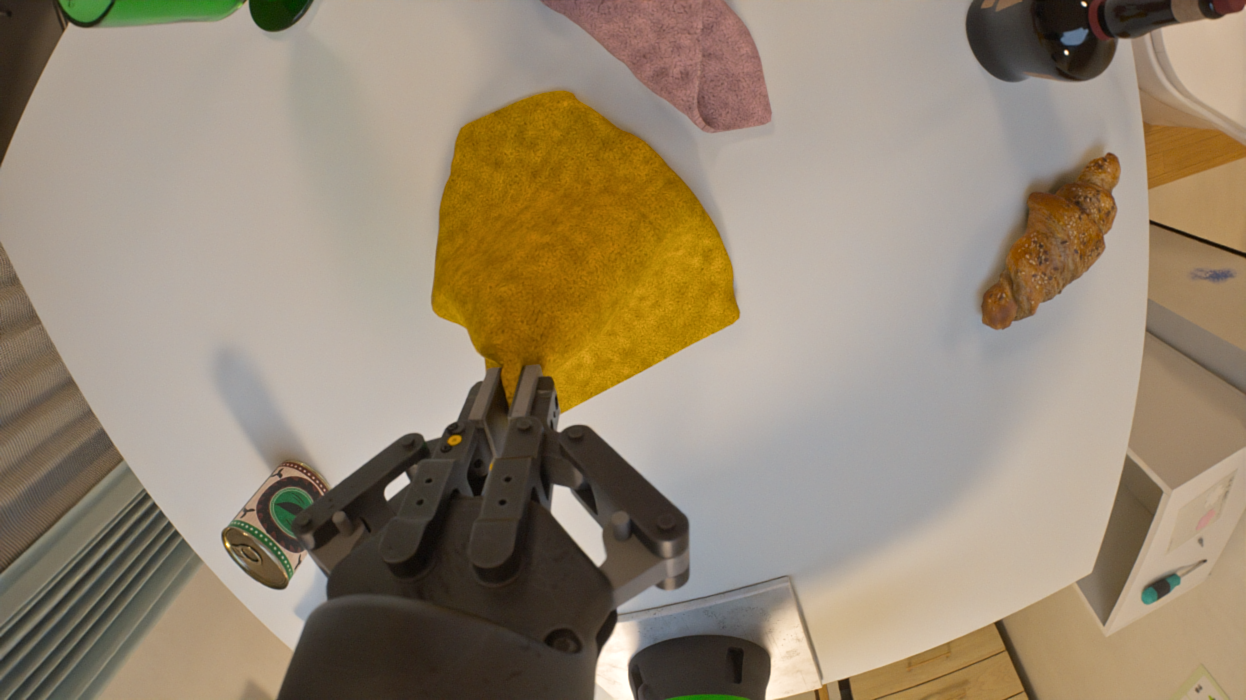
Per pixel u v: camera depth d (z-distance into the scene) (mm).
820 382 333
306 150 282
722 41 235
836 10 228
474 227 281
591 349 326
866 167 269
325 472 408
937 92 242
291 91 263
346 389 364
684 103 244
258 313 340
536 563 124
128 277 334
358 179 291
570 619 109
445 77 261
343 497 146
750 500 382
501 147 270
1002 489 368
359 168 288
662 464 371
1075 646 1051
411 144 280
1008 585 430
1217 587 496
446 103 269
